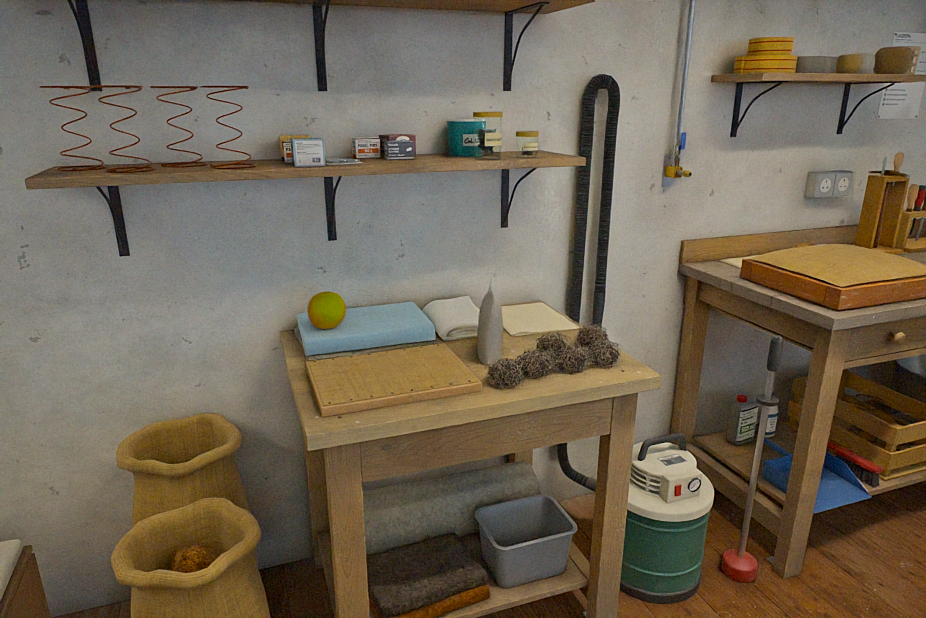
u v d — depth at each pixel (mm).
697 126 2092
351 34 1652
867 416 2171
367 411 1351
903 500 2368
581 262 2034
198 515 1512
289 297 1802
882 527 2220
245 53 1582
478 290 1999
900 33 2261
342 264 1826
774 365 1771
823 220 2406
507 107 1853
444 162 1577
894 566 2036
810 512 1926
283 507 1994
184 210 1642
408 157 1647
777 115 2188
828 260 1821
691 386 2344
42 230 1547
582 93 1919
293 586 1960
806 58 1970
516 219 1970
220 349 1780
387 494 1836
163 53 1523
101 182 1332
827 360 1748
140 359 1715
